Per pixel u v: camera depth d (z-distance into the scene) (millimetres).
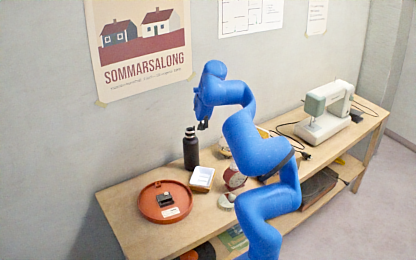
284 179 703
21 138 932
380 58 2001
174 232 1059
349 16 1789
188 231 1064
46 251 1210
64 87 960
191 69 1251
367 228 1900
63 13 838
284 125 1673
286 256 1781
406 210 1987
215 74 867
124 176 1303
